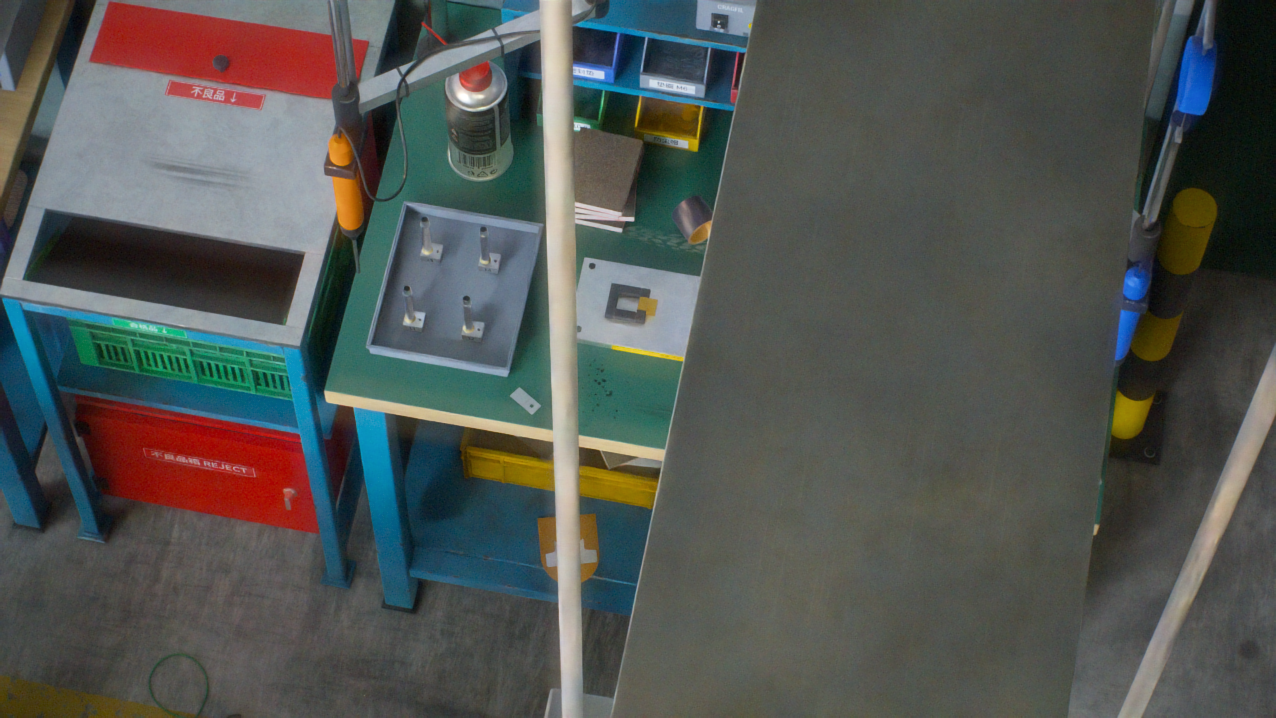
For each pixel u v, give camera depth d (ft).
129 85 15.276
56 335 17.238
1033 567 4.506
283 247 14.829
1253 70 18.802
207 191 14.979
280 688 16.786
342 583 17.066
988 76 4.922
